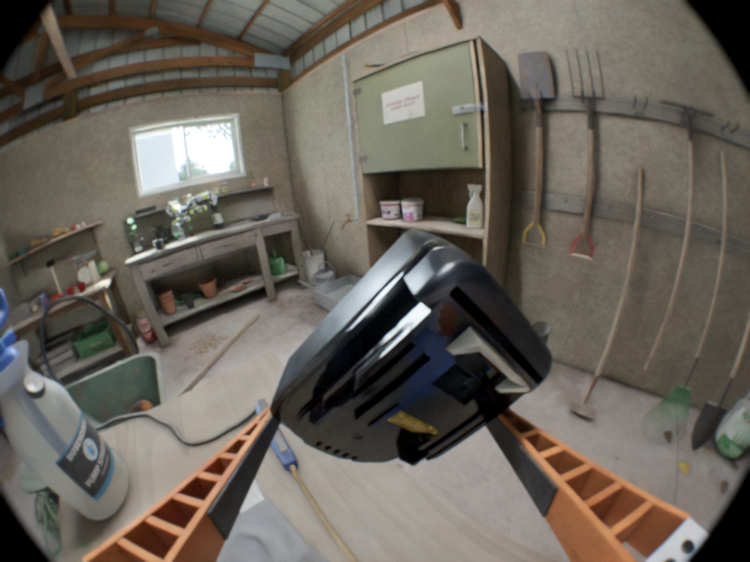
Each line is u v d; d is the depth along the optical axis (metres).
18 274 0.999
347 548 0.221
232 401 0.505
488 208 1.154
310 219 3.120
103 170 1.580
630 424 0.842
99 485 0.186
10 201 0.773
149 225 2.075
